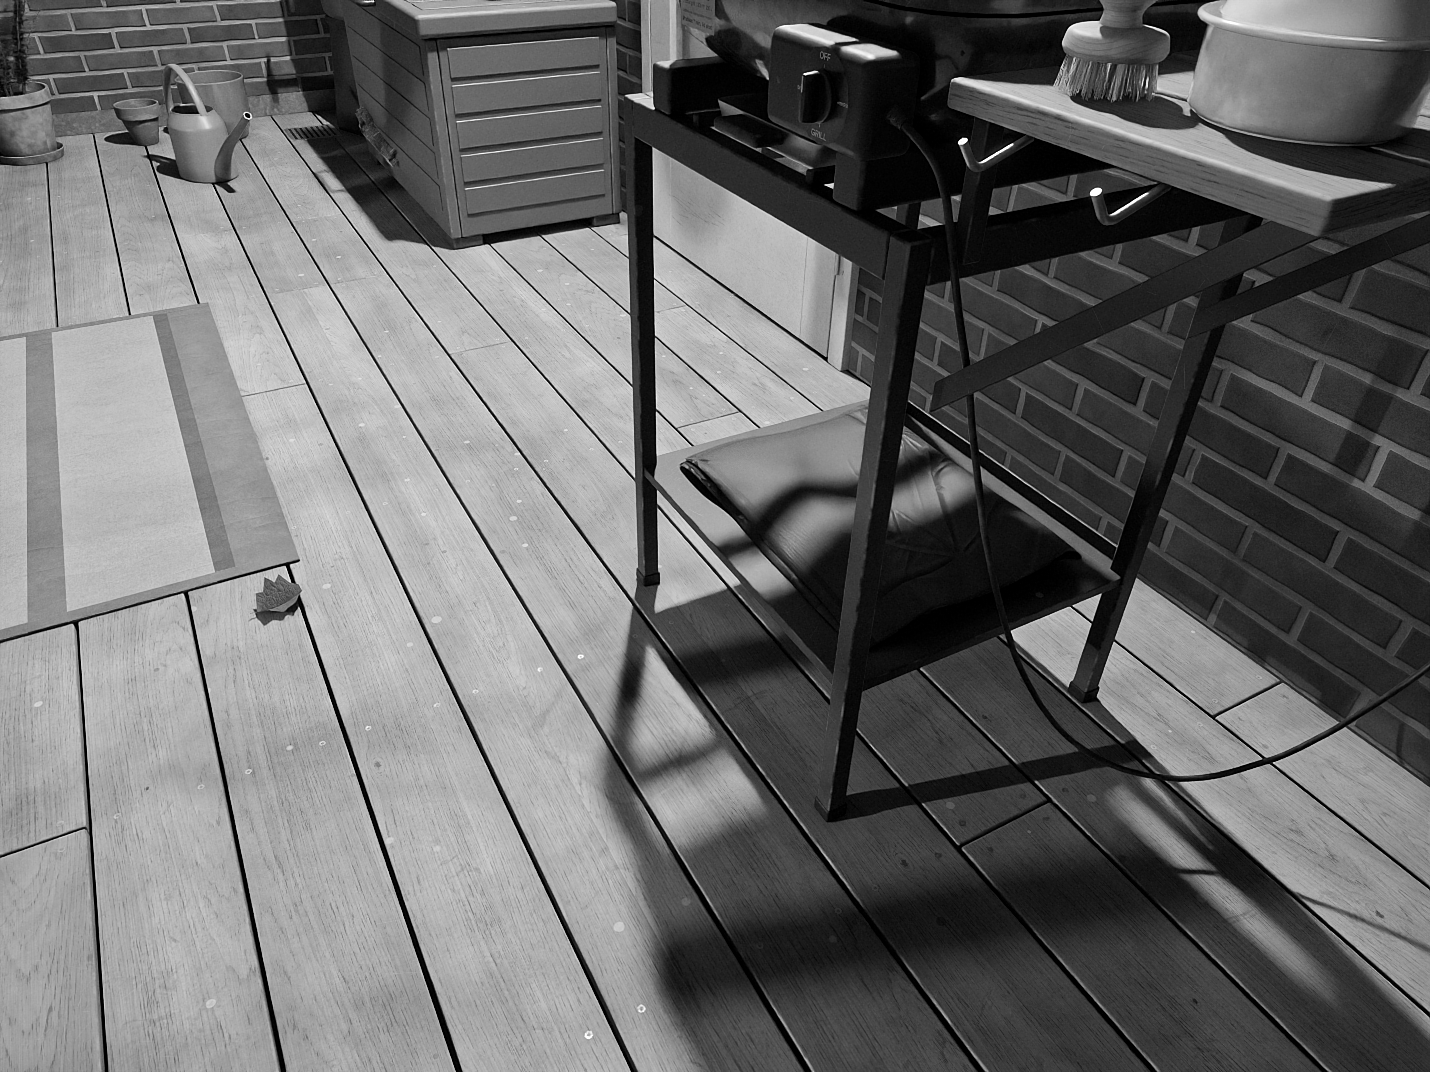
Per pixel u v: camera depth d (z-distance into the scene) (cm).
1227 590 142.8
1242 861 114.6
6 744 124.9
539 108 253.3
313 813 117.4
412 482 174.2
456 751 125.5
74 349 211.4
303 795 119.5
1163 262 137.2
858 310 202.7
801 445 139.1
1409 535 118.1
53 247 259.1
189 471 174.7
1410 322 111.5
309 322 225.6
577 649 140.9
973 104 66.9
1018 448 172.6
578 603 149.0
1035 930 107.1
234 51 351.7
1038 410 165.9
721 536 126.9
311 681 134.8
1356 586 125.6
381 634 142.6
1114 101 63.4
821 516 124.2
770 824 117.5
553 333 223.4
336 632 142.8
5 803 117.7
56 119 337.4
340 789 120.3
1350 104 54.0
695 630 144.6
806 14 83.4
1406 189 50.8
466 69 239.7
